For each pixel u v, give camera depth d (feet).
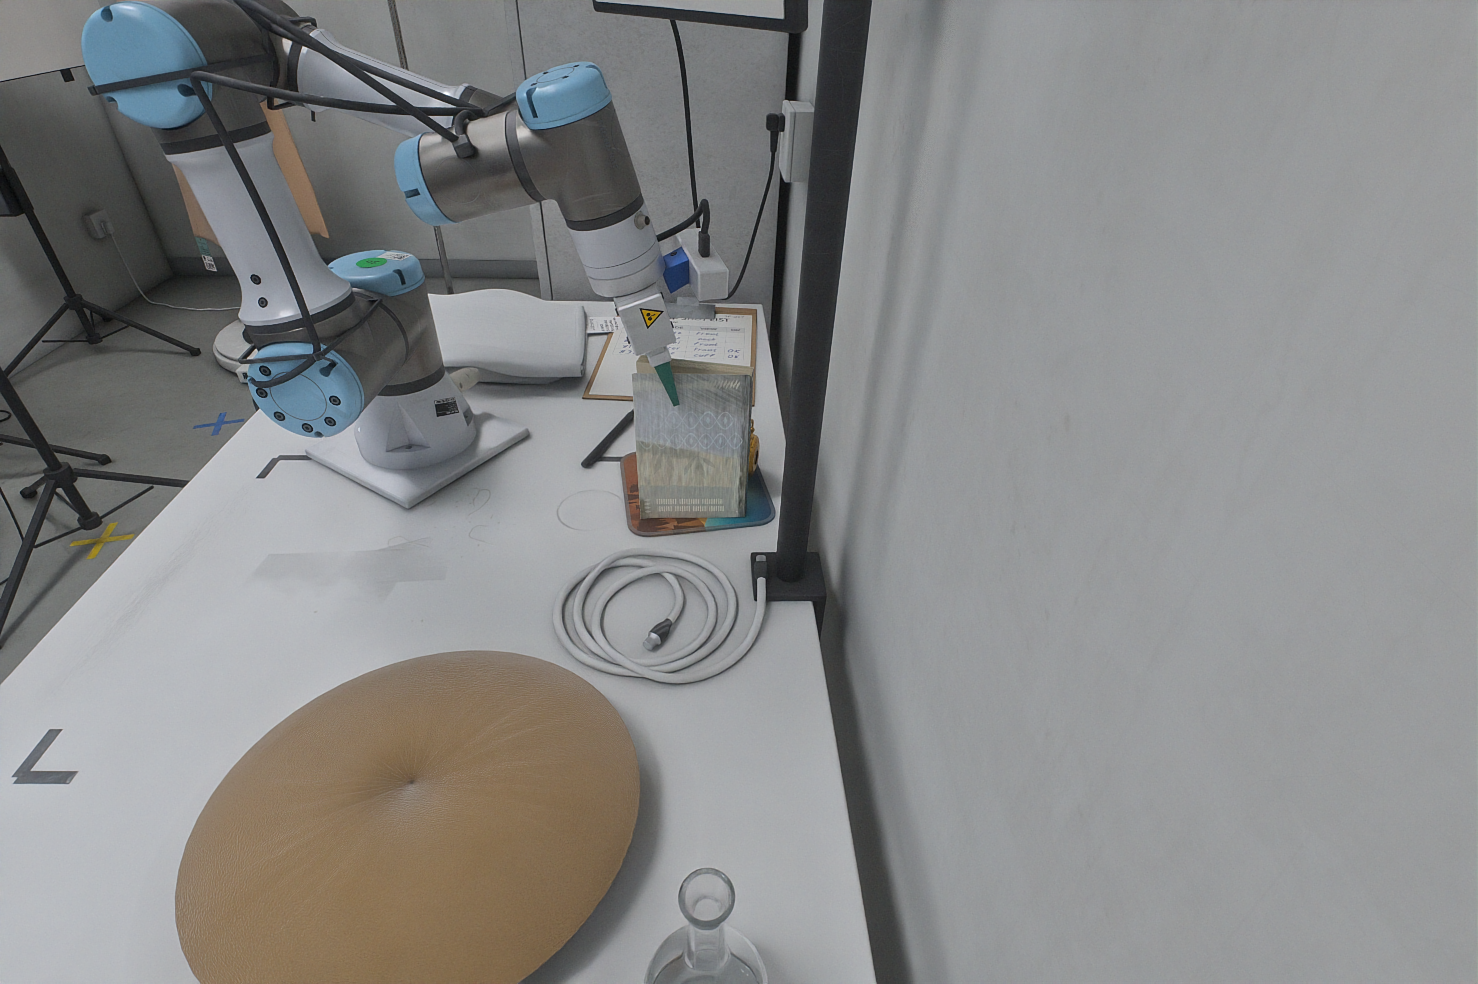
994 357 1.138
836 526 2.479
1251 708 0.596
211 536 2.265
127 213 9.282
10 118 7.567
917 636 1.543
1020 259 1.043
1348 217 0.502
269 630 1.966
